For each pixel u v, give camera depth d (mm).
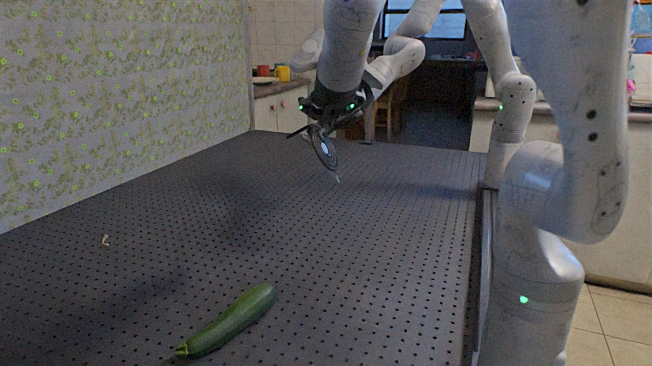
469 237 1028
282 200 1237
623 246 1958
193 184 1356
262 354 653
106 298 783
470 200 1252
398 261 919
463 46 6937
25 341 675
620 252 1972
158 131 1482
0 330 698
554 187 393
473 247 981
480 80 4952
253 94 2029
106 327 708
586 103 333
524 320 454
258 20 2873
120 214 1134
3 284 822
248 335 693
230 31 1812
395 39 1018
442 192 1311
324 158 878
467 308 767
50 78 1086
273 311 752
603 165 360
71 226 1063
